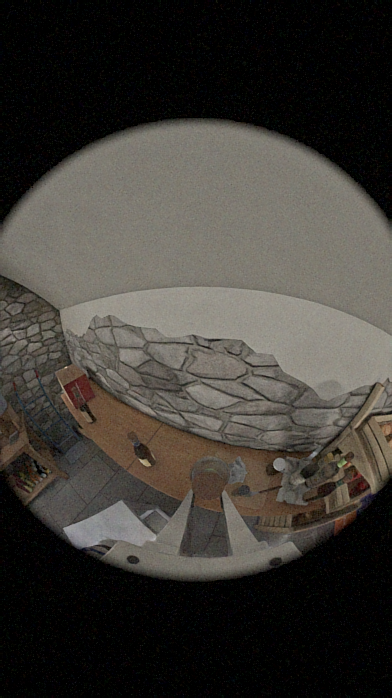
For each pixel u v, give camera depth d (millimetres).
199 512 538
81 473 605
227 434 514
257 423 431
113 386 755
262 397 385
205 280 307
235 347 362
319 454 347
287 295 257
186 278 316
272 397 371
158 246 231
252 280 262
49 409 778
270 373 348
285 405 361
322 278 165
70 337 889
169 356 462
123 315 479
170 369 484
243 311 318
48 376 824
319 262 140
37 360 684
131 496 601
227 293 315
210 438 571
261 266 218
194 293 347
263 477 329
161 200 121
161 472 377
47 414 734
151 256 262
